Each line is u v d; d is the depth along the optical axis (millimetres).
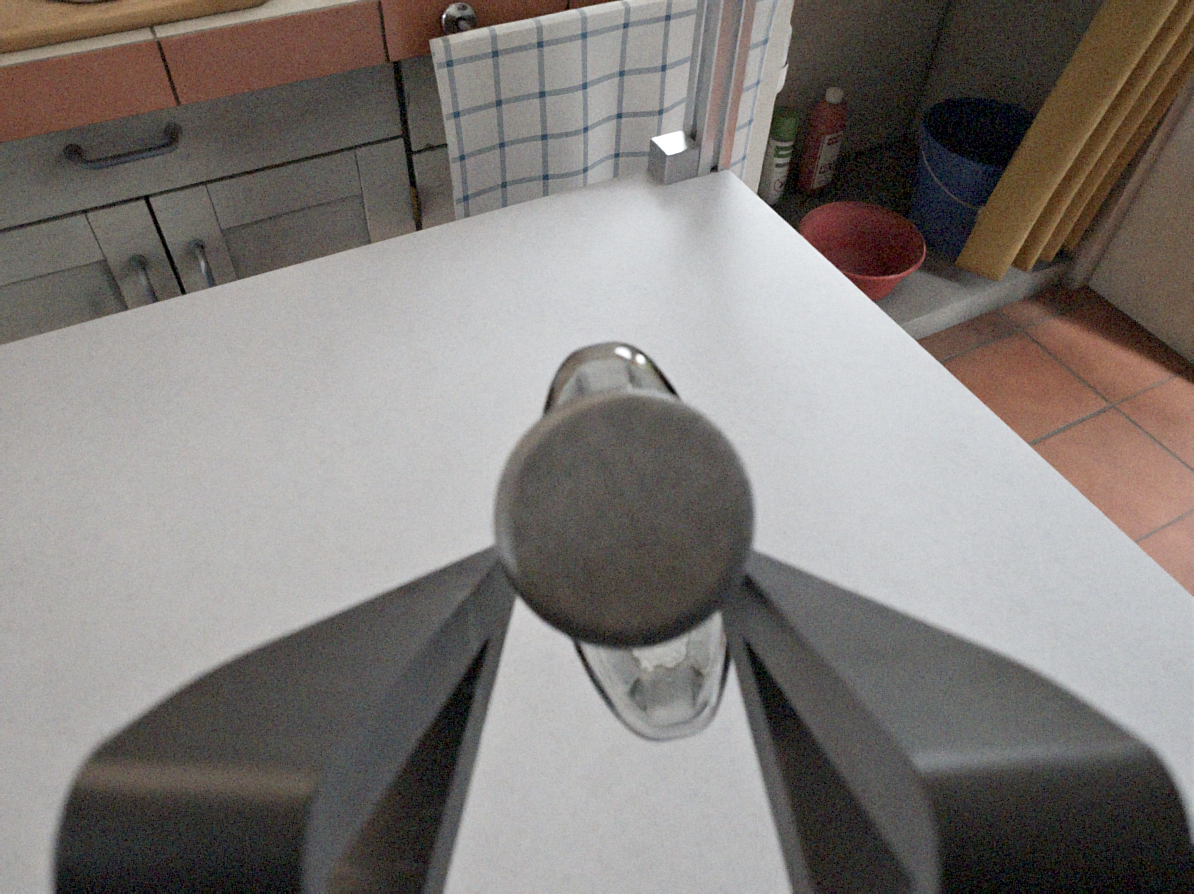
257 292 809
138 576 615
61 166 916
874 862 102
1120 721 570
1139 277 1936
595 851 509
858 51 2043
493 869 501
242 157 999
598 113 1001
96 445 688
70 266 991
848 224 1964
